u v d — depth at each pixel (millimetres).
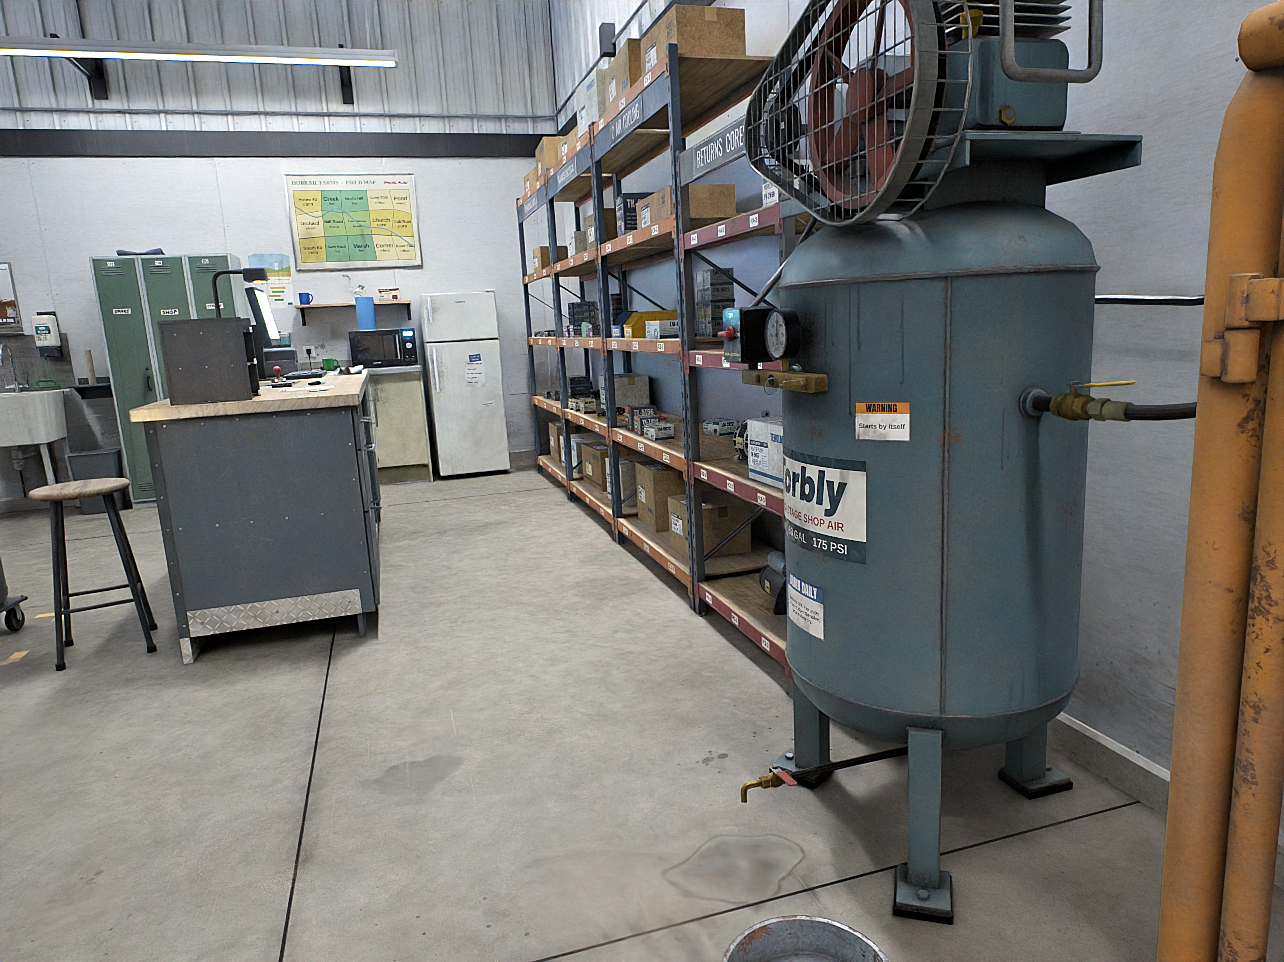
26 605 3972
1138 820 1894
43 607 3926
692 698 2623
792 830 1926
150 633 3275
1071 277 1492
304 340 6787
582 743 2379
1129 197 1842
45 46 5224
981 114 1459
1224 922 909
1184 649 911
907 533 1558
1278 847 1653
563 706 2616
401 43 6631
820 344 1607
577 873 1817
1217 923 946
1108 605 2018
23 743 2564
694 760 2254
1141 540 1908
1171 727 1884
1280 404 792
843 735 2344
